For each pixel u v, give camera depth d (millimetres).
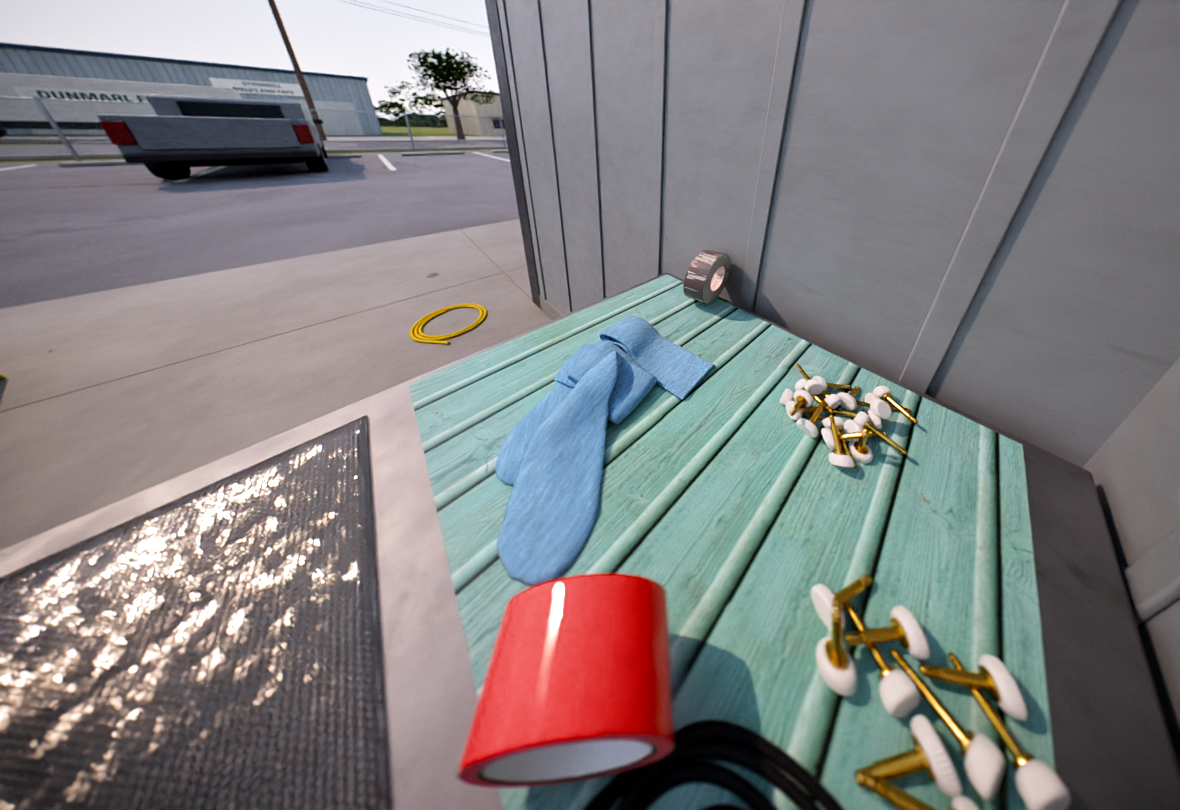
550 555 252
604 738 143
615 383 391
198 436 1031
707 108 631
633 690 156
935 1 364
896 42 398
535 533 266
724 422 378
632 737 146
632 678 159
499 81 1388
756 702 193
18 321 1585
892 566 255
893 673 195
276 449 336
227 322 1614
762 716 188
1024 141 337
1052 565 259
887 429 374
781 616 228
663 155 756
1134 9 278
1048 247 348
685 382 429
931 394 468
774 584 244
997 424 420
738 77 566
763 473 323
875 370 468
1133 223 305
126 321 1604
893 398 418
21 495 860
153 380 1247
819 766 174
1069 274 342
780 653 211
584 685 152
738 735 180
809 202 529
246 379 1262
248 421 1086
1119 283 320
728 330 552
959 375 437
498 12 1228
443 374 441
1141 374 324
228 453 981
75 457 959
